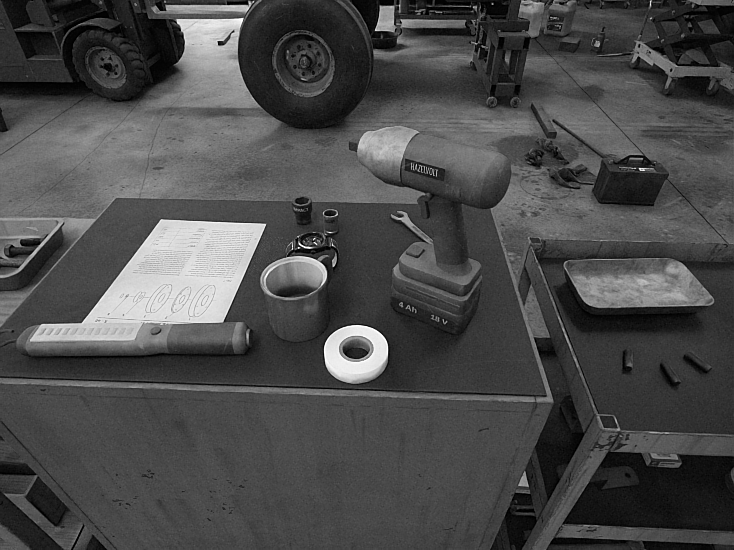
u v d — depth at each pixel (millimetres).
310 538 862
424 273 610
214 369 597
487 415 585
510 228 2584
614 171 2641
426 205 579
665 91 4227
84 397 600
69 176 3075
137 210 894
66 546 1138
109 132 3630
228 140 3506
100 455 696
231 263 764
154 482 745
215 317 667
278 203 911
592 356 792
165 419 625
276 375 589
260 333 645
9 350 623
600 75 4682
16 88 4446
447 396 568
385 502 754
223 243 808
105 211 891
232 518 820
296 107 3499
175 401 597
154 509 811
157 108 4025
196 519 830
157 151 3363
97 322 660
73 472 735
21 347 594
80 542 1148
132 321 662
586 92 4295
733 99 4138
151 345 595
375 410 589
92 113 3941
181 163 3214
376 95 4256
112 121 3803
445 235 575
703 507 891
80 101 4166
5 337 640
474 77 4649
